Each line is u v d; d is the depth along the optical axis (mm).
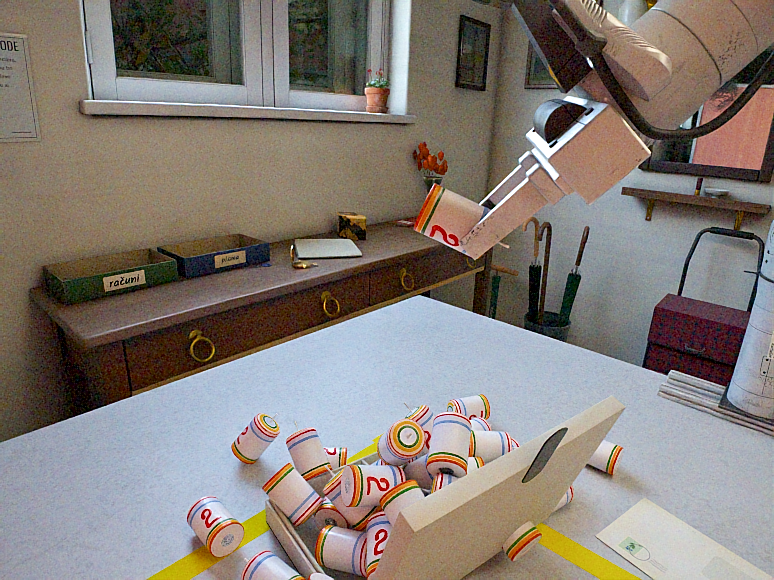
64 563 477
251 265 1260
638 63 252
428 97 1912
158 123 1167
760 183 1677
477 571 496
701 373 1666
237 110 1285
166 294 1031
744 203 1620
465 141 2179
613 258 2088
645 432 742
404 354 973
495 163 2364
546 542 535
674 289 1950
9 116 934
